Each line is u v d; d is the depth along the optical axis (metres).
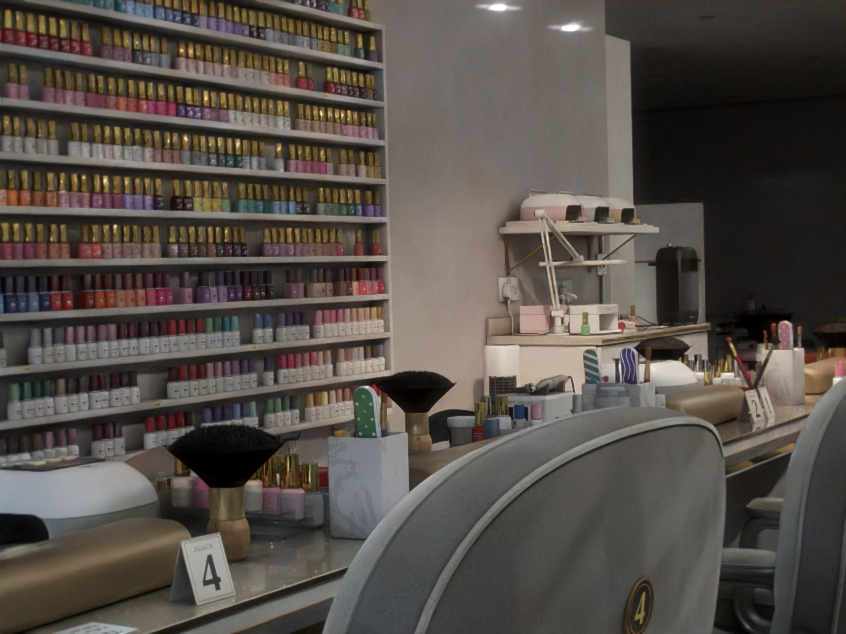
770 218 13.287
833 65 10.939
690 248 5.969
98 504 1.685
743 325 12.964
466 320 5.220
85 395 3.508
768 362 3.393
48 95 3.407
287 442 4.307
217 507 1.701
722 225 13.507
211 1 3.925
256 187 4.095
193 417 3.940
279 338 4.187
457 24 5.175
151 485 1.782
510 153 5.512
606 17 8.556
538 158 5.711
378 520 1.819
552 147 5.816
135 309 3.642
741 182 13.404
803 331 13.183
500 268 5.440
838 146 12.964
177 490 1.917
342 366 4.440
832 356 4.038
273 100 4.250
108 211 3.562
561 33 5.891
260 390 4.073
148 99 3.719
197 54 3.882
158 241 3.738
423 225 4.971
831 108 12.980
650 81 11.634
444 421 3.294
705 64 10.709
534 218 5.414
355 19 4.485
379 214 4.614
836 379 3.617
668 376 3.235
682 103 13.310
